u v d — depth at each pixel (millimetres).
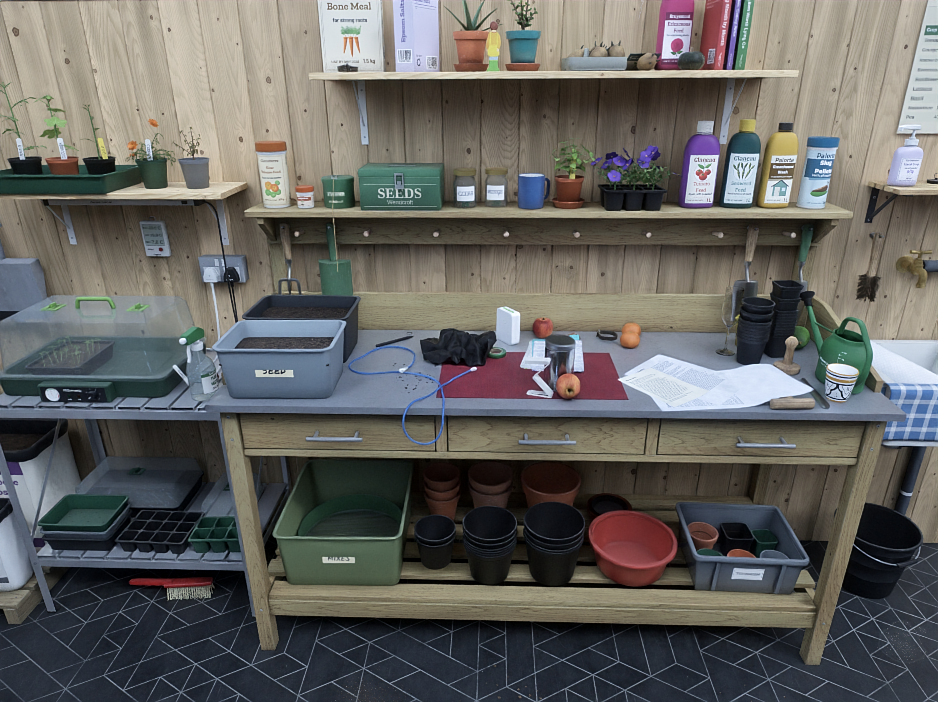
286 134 2120
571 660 2134
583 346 2152
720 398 1798
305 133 2117
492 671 2096
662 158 2107
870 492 2570
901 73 1983
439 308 2263
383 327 2299
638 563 2220
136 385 2030
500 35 1983
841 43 1958
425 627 2265
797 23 1941
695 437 1811
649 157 1979
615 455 1844
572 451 1844
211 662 2134
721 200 2052
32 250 2307
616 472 2578
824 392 1831
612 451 1839
